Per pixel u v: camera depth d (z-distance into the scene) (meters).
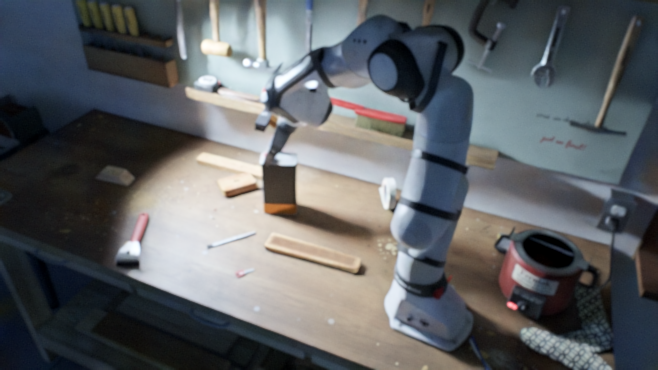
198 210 1.618
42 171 1.764
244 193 1.697
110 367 1.921
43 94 2.231
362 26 1.028
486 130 1.486
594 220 1.527
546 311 1.289
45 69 2.137
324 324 1.271
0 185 1.692
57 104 2.230
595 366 1.191
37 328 2.030
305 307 1.313
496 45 1.346
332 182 1.764
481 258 1.480
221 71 1.752
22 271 1.892
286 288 1.364
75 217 1.572
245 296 1.337
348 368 1.213
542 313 1.294
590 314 1.317
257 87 1.728
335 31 1.506
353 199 1.689
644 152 1.365
